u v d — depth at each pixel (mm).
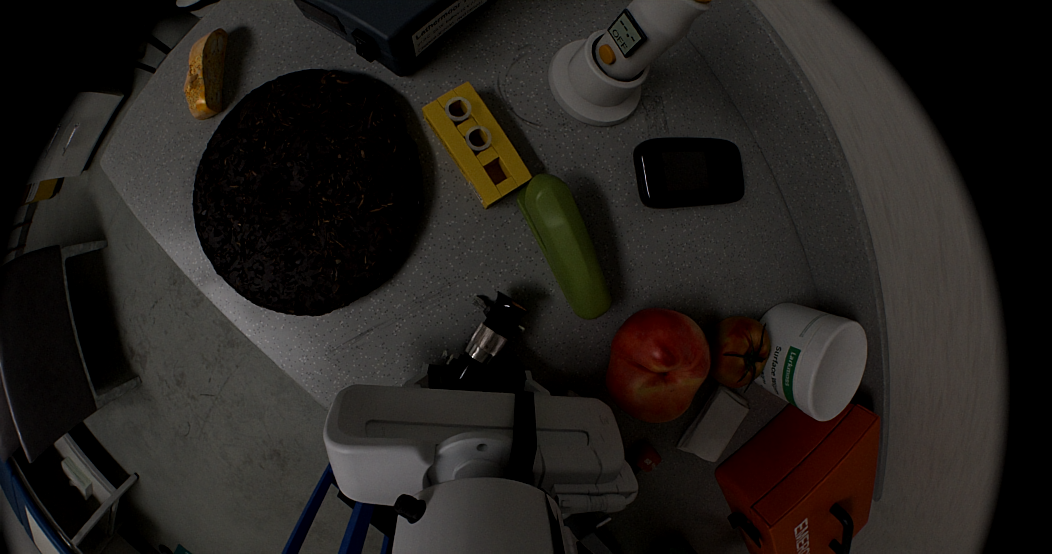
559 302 283
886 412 280
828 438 287
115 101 499
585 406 241
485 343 258
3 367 309
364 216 221
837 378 242
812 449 296
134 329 1003
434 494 144
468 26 183
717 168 230
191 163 194
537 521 137
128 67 471
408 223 231
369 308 268
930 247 124
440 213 245
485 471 196
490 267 266
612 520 396
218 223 204
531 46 195
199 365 1112
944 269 117
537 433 216
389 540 1262
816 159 184
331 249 227
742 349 261
